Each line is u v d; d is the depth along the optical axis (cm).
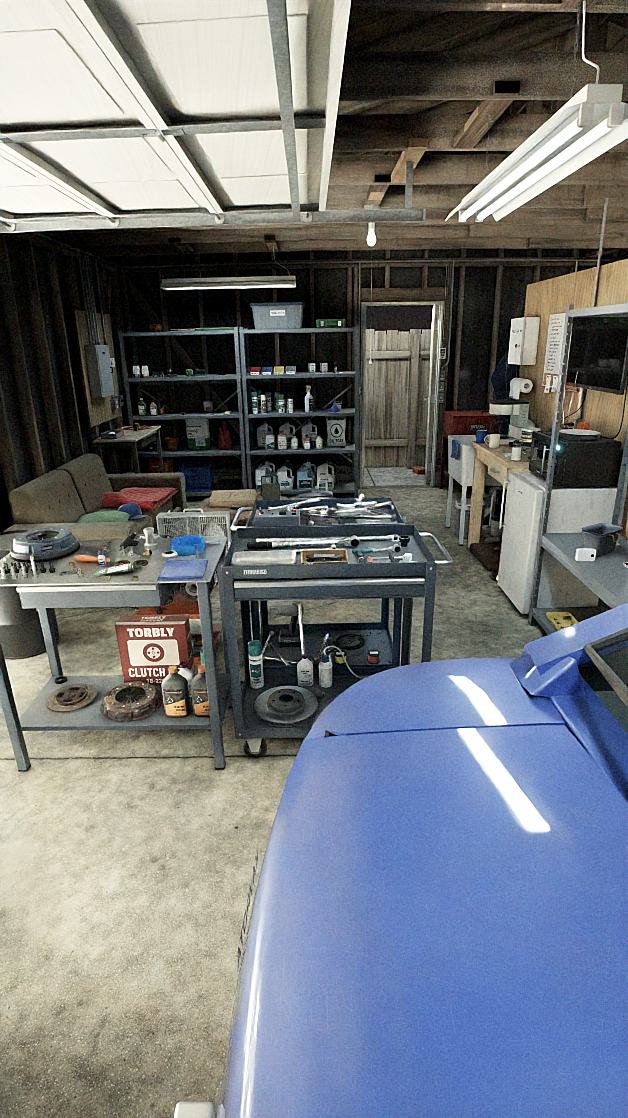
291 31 121.7
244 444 624.7
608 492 331.4
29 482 391.9
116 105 155.3
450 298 617.0
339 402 637.1
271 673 277.3
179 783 230.6
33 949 165.6
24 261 414.3
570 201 371.6
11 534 333.4
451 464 505.9
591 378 343.3
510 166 186.1
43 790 227.4
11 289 384.5
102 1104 129.7
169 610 306.1
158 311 627.3
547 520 332.9
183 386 655.7
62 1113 127.9
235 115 167.8
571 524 338.1
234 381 654.3
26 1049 140.5
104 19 112.6
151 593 209.3
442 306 619.5
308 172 228.9
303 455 685.0
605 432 351.7
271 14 101.8
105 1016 148.2
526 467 376.7
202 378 597.7
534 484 348.8
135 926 172.6
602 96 134.1
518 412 428.6
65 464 450.1
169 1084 133.6
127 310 618.3
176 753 247.8
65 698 249.3
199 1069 136.6
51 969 160.0
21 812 216.4
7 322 391.6
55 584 206.2
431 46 347.4
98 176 222.3
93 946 166.5
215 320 631.1
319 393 660.0
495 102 207.4
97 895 182.7
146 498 474.8
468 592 401.1
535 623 354.0
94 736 259.3
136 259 604.5
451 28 342.8
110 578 209.4
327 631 321.4
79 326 496.2
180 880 187.9
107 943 167.4
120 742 255.1
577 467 327.1
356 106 407.4
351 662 289.8
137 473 536.4
